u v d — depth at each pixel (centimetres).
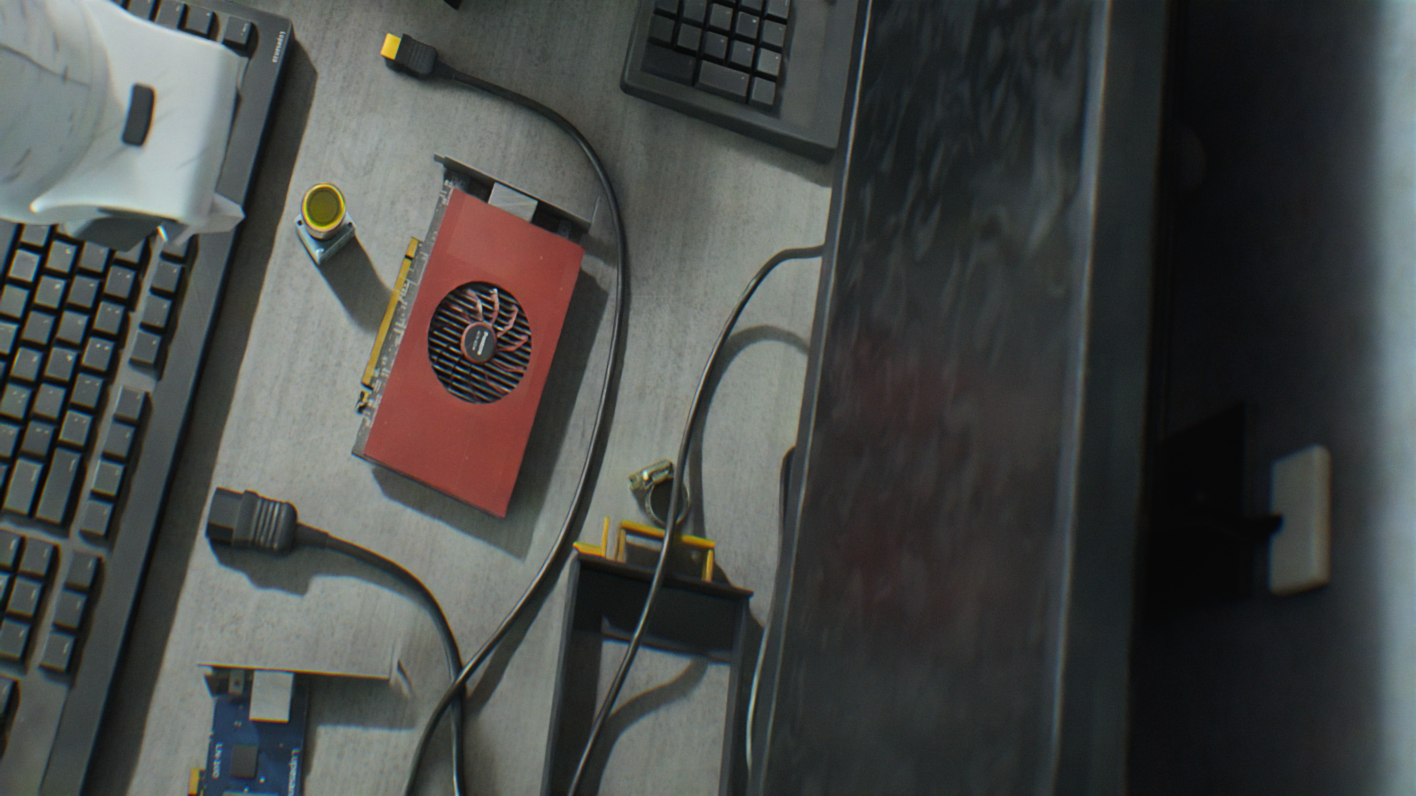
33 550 88.5
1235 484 53.2
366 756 90.5
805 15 110.3
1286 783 47.5
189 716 89.6
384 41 106.2
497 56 107.3
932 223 62.4
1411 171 48.6
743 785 93.8
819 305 76.7
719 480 99.9
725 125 107.8
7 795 84.5
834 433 69.3
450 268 99.5
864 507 62.4
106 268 95.2
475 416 96.7
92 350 92.9
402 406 96.1
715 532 98.7
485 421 96.7
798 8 110.5
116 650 87.8
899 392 61.4
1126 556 43.2
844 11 110.9
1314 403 50.8
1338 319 50.6
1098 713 41.5
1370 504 46.7
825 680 62.1
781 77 108.3
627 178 106.0
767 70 107.7
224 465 94.7
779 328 104.2
